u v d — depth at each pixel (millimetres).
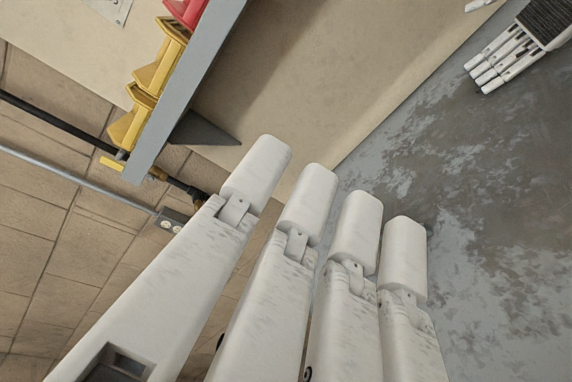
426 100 569
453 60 564
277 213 850
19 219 759
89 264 909
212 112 601
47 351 1264
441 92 544
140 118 425
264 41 523
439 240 390
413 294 76
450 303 337
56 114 589
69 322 1125
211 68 492
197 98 578
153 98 444
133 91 424
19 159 646
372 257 74
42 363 1281
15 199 716
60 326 1141
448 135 474
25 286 947
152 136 399
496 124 410
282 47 532
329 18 509
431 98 560
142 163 426
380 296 75
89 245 853
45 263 884
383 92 613
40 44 488
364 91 607
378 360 53
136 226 822
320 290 69
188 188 697
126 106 573
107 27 482
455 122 476
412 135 550
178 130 488
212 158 675
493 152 391
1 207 727
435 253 385
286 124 638
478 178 390
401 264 78
